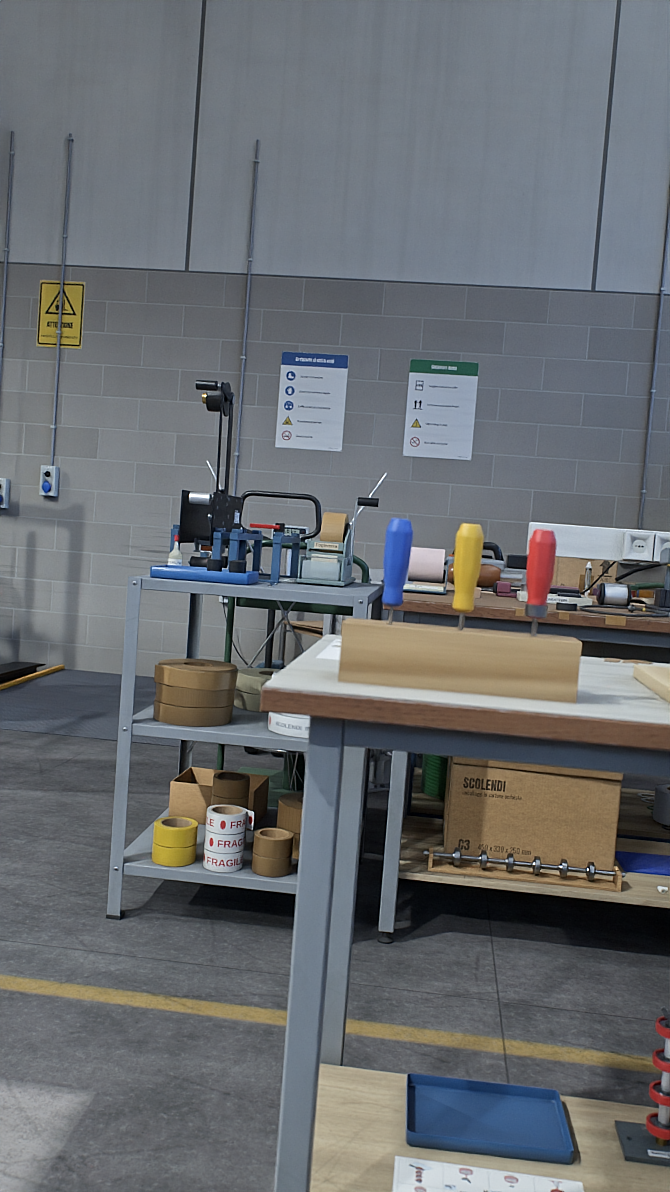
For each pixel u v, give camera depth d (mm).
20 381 6373
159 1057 1952
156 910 2681
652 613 2674
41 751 4346
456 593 1171
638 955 2625
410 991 2317
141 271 6250
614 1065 2052
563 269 5969
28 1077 1849
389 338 6103
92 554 6380
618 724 1057
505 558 6095
